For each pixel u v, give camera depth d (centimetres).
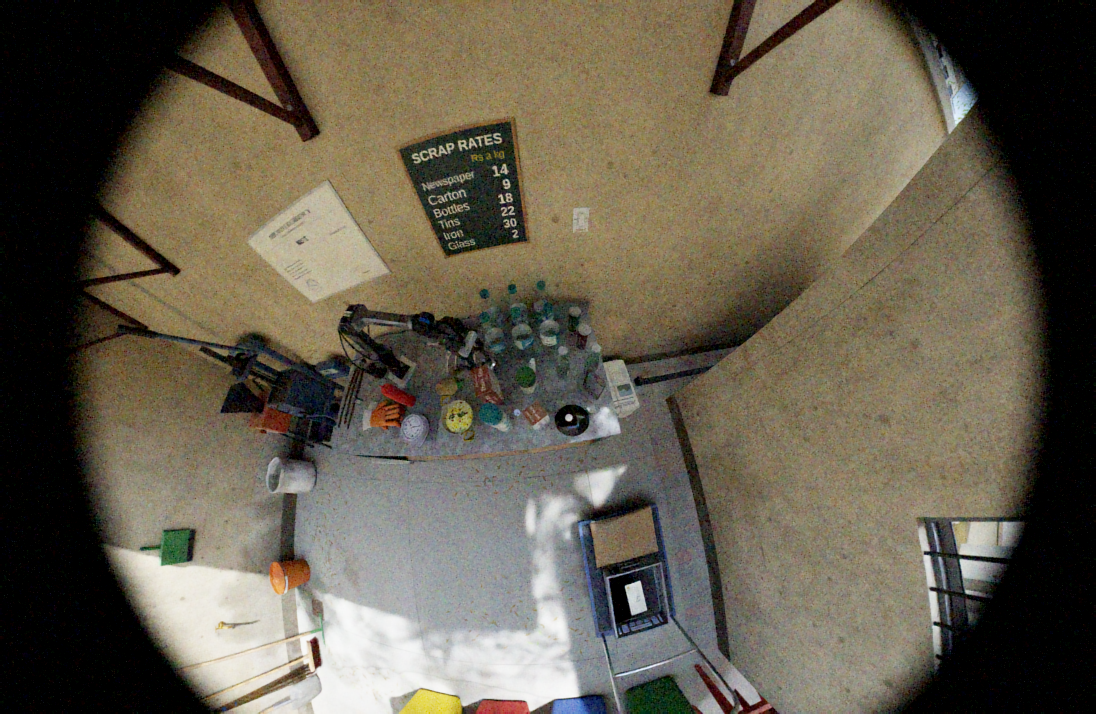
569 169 45.0
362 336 57.2
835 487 33.4
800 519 43.6
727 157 38.7
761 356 69.2
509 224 57.1
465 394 79.9
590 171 45.8
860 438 28.3
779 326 58.5
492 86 24.5
